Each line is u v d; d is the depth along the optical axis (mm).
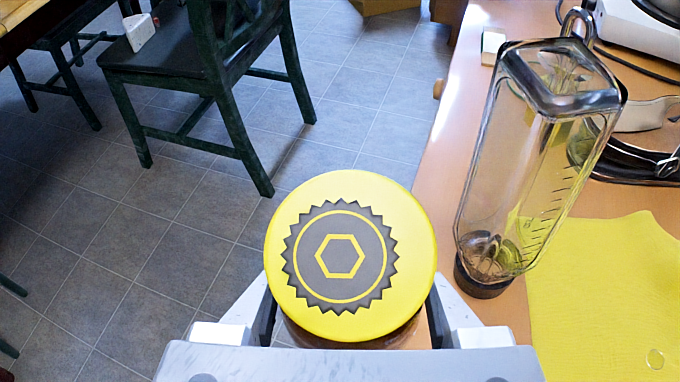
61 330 1056
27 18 803
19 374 958
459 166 377
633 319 273
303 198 106
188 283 1166
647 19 467
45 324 1064
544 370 257
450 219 341
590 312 281
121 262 1209
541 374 78
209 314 1106
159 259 1217
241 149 1212
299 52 1881
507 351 84
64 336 1045
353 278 101
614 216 336
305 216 105
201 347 85
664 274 279
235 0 960
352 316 99
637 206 342
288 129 1558
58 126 1631
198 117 1319
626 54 501
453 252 321
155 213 1326
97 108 1691
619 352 259
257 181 1308
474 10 561
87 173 1448
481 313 288
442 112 423
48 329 1055
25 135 1607
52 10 865
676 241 286
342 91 1692
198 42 942
